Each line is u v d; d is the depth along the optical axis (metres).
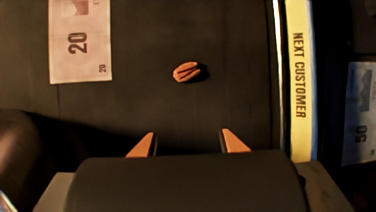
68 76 0.330
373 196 0.322
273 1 0.340
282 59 0.344
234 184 0.055
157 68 0.346
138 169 0.061
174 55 0.348
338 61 0.386
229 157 0.064
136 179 0.058
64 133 0.336
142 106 0.348
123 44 0.337
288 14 0.343
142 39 0.340
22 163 0.195
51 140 0.308
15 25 0.312
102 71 0.336
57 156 0.298
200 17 0.348
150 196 0.054
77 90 0.333
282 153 0.064
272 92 0.370
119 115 0.345
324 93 0.363
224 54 0.358
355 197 0.345
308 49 0.329
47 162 0.252
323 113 0.366
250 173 0.058
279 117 0.356
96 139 0.343
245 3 0.356
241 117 0.369
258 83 0.369
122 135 0.347
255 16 0.359
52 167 0.260
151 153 0.165
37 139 0.266
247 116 0.371
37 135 0.275
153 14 0.339
